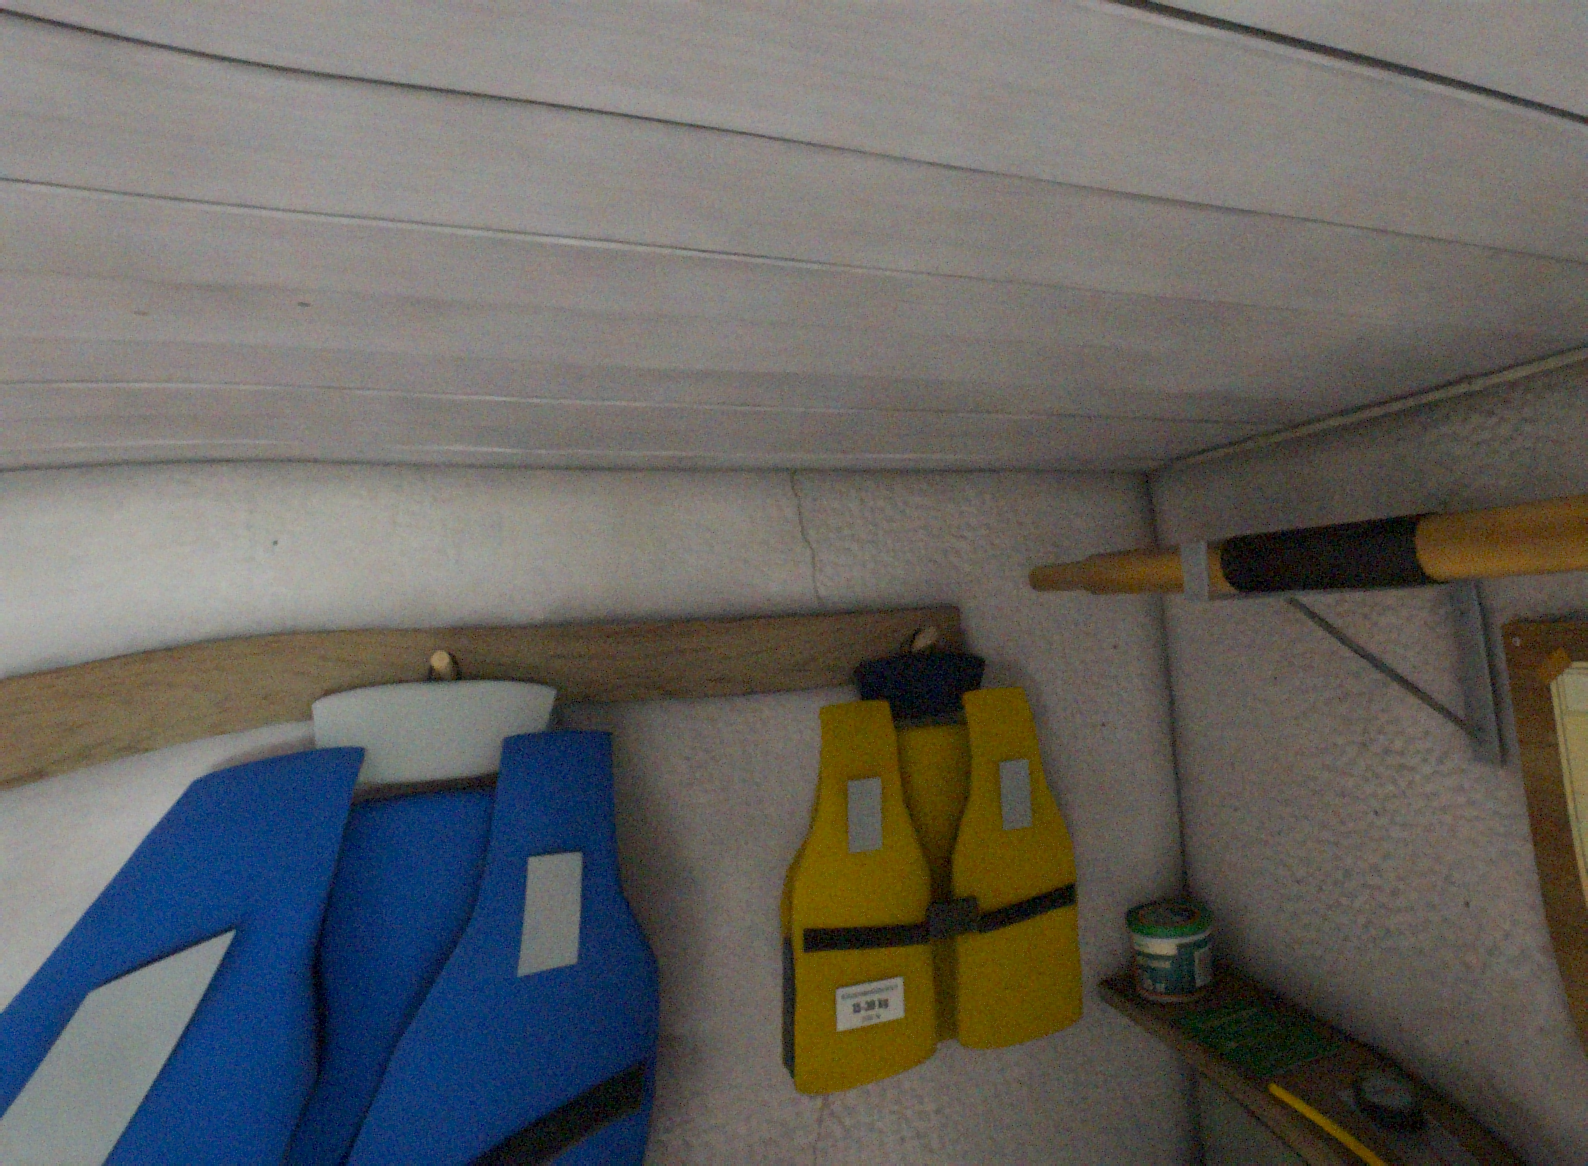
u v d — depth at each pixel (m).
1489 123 0.362
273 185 0.353
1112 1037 1.099
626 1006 0.788
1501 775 0.796
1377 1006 0.893
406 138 0.326
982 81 0.313
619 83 0.303
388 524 0.944
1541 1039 0.749
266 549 0.894
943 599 1.170
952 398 0.807
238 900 0.727
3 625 0.831
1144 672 1.260
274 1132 0.713
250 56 0.272
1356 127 0.360
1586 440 0.756
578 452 0.943
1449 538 0.584
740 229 0.424
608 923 0.801
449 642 0.915
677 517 1.070
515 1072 0.749
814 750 1.057
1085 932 1.125
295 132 0.316
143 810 0.826
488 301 0.493
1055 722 1.186
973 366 0.696
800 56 0.293
